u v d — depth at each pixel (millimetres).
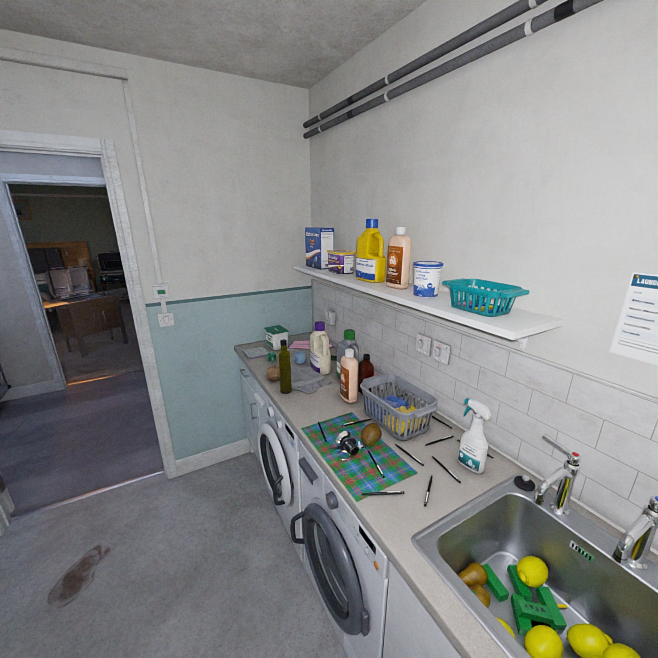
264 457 1961
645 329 817
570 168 903
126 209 1750
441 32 1179
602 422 925
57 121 1540
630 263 824
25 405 3219
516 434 1165
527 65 954
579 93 859
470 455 1128
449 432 1349
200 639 1427
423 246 1419
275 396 1626
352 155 1757
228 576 1677
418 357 1545
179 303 2027
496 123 1060
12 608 1543
